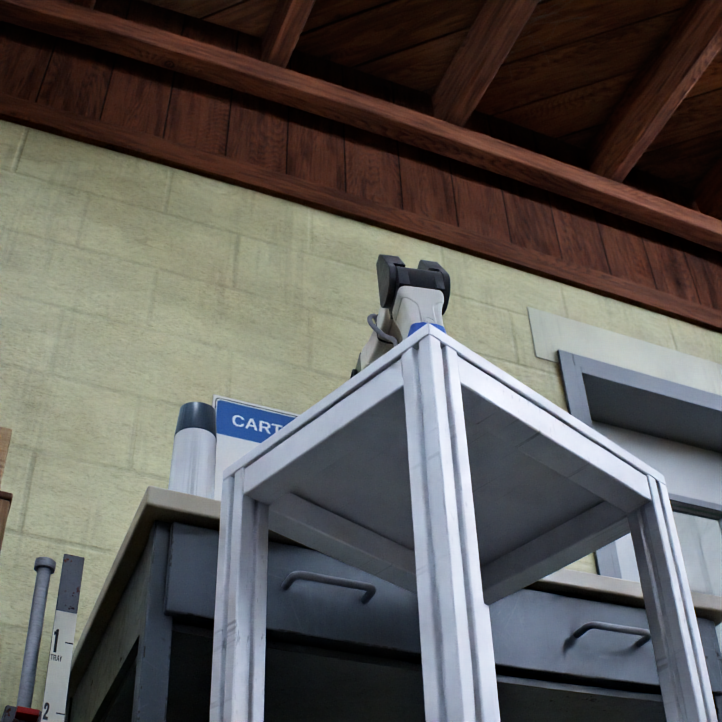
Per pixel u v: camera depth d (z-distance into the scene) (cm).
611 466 119.0
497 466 122.2
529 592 152.1
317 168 325.2
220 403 244.7
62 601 125.5
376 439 117.6
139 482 222.9
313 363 264.7
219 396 245.8
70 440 222.4
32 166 268.8
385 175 336.9
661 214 366.1
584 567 257.5
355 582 136.4
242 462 121.2
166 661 124.8
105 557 208.5
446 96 352.7
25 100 280.3
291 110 339.3
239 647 106.4
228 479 121.9
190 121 315.6
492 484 124.9
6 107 275.6
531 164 349.8
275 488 117.5
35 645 125.1
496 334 299.6
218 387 247.8
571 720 154.2
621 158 359.5
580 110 373.9
